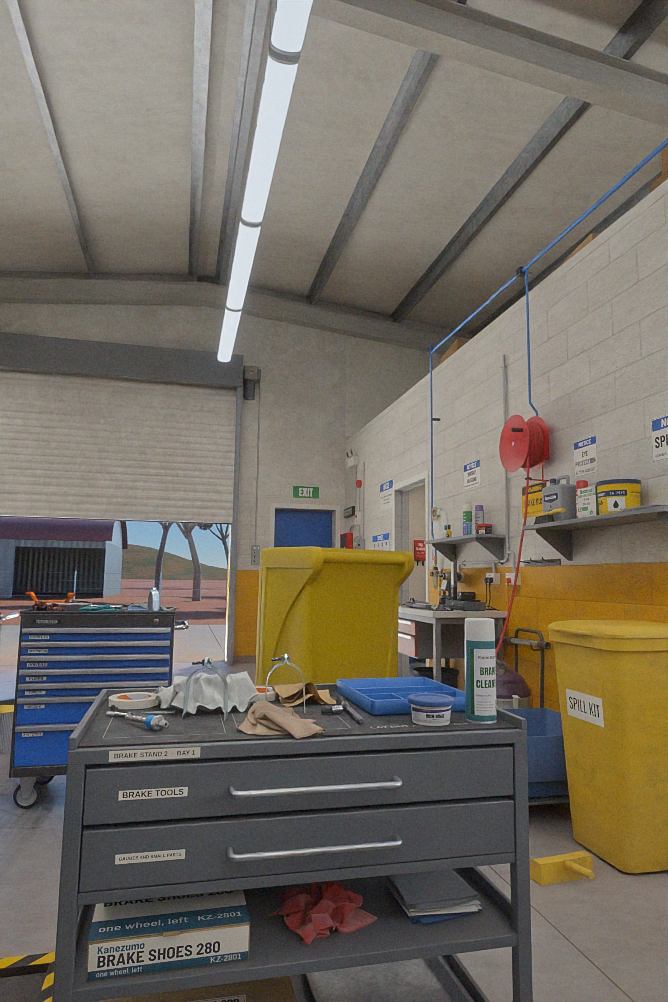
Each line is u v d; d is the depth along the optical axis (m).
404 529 6.607
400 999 1.450
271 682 4.125
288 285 8.619
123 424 8.025
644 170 5.690
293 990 1.371
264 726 1.255
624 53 4.394
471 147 5.653
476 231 6.643
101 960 1.102
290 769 1.196
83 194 6.586
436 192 6.324
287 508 8.528
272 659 1.447
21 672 2.969
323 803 1.203
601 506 3.026
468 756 1.280
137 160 6.126
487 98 5.094
